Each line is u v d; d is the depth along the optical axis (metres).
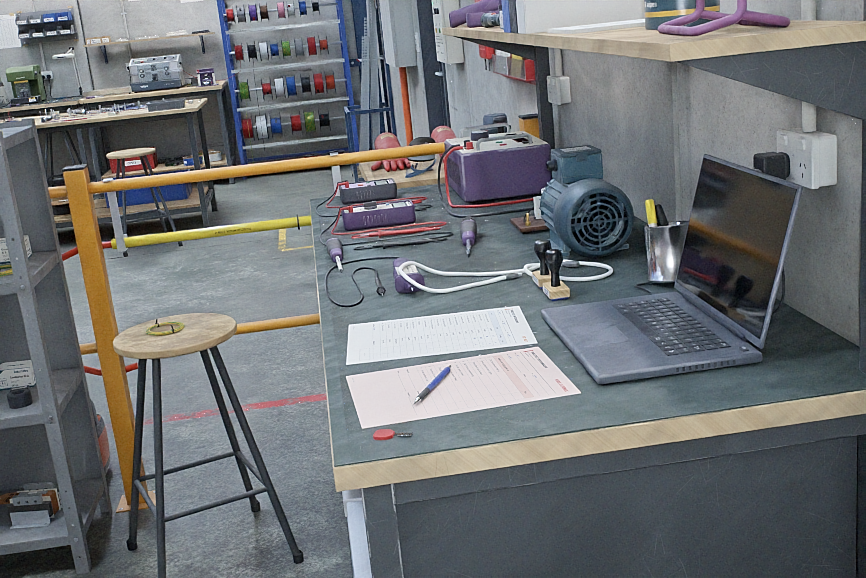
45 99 9.896
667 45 1.196
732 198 1.577
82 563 2.888
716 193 1.636
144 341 2.682
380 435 1.318
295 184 9.252
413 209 2.593
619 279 1.924
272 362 4.515
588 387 1.419
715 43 1.196
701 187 1.696
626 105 2.432
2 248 2.896
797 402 1.315
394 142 3.657
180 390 4.281
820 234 1.568
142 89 9.435
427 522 1.358
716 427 1.309
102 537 3.092
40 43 9.760
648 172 2.335
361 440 1.320
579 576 1.408
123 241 3.109
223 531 3.055
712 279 1.610
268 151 10.311
